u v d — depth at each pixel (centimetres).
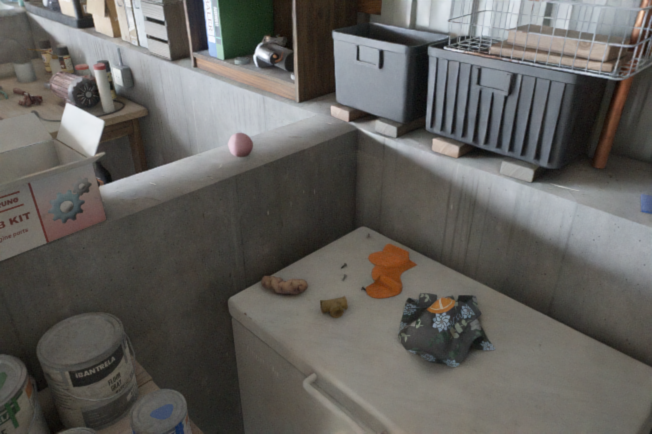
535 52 133.4
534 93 134.6
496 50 139.7
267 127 214.8
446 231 166.5
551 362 128.1
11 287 117.1
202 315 159.5
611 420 114.2
